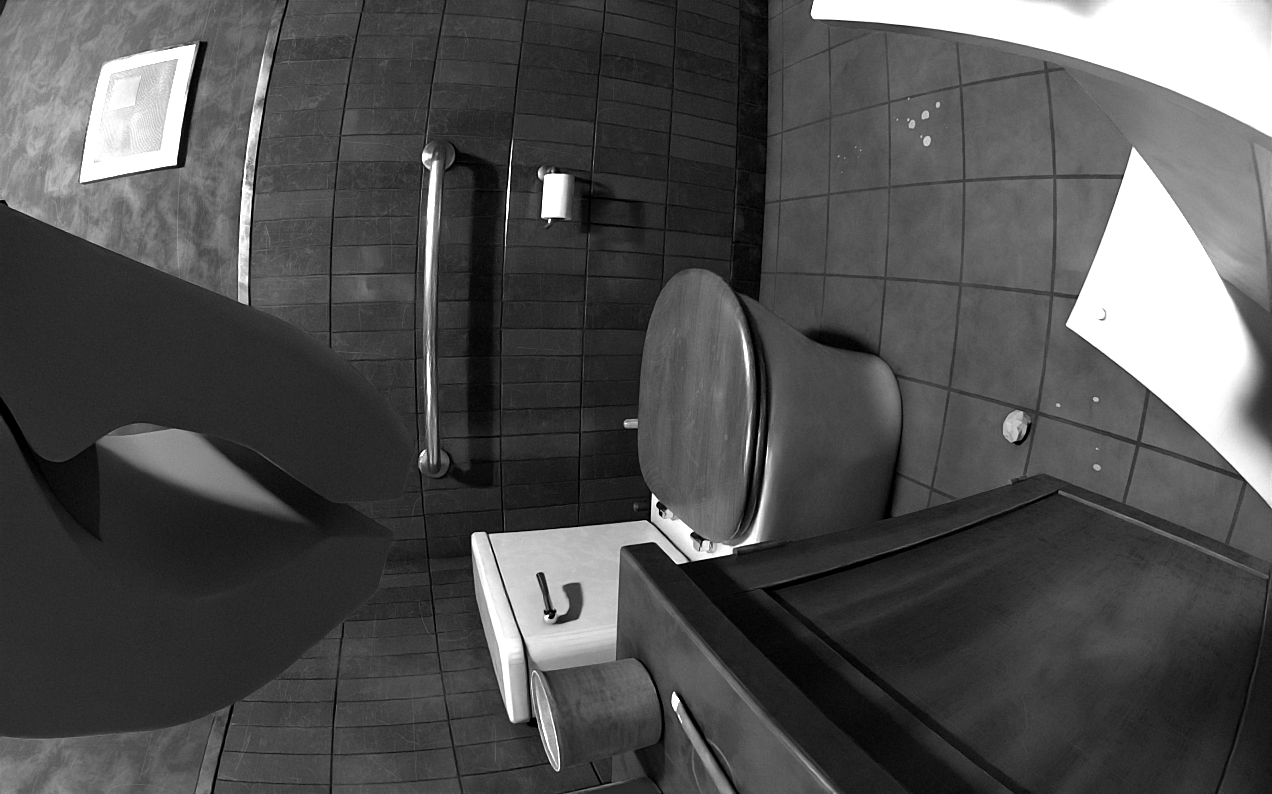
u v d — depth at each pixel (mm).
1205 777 116
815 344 957
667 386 999
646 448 1103
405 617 1018
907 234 984
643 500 1486
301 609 77
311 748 612
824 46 1119
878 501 1047
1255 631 206
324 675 787
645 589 344
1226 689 168
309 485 75
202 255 904
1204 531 440
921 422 986
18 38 400
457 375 1217
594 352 1338
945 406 928
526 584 886
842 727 230
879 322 1081
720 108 1317
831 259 1207
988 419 835
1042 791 162
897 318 1033
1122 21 59
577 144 1202
